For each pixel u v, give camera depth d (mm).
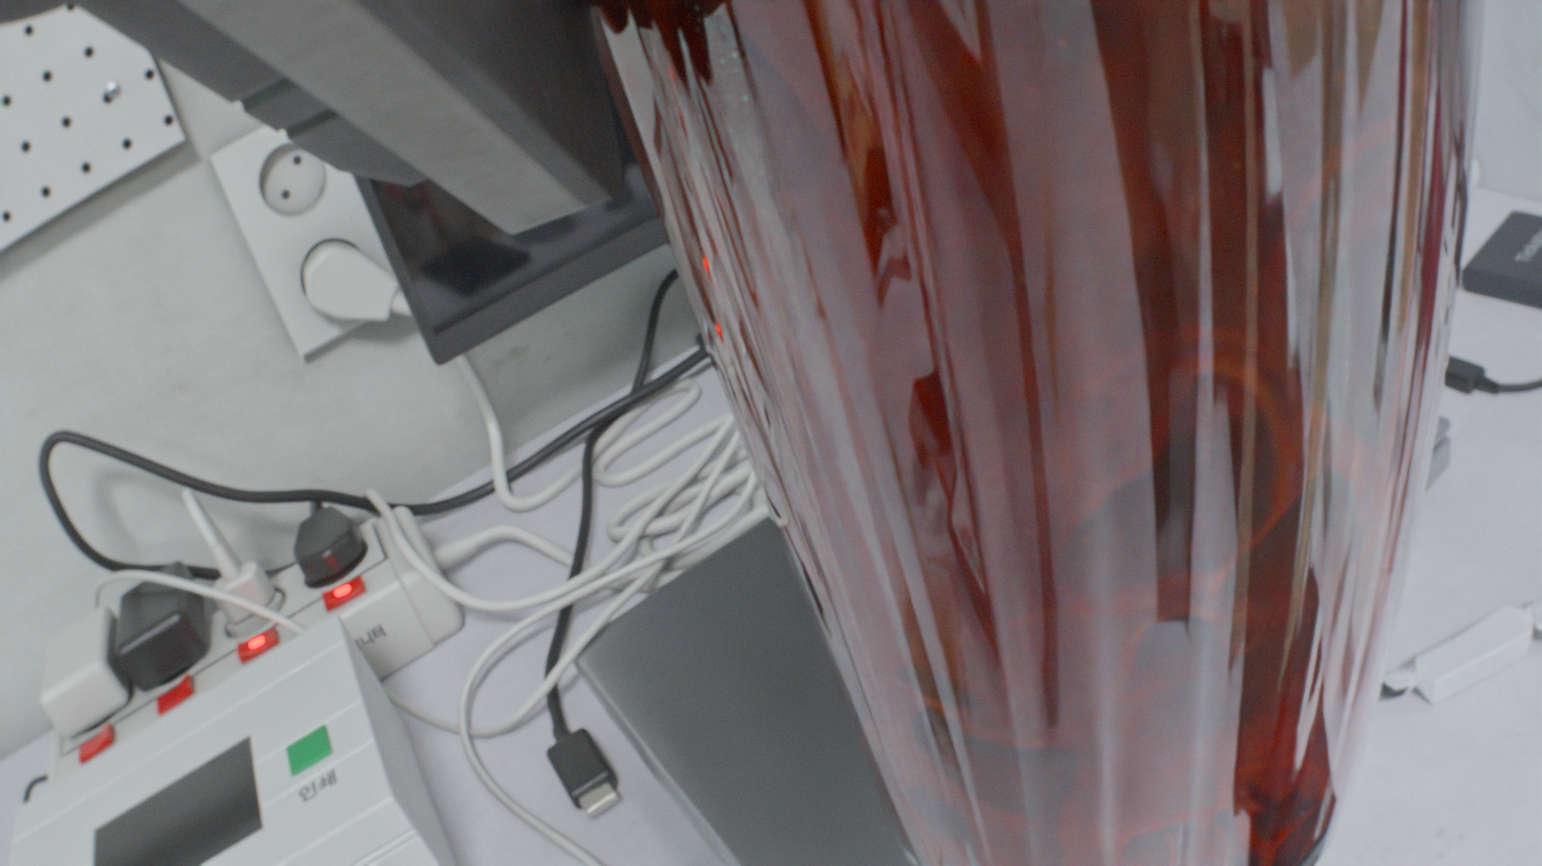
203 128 551
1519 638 320
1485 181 585
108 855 362
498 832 419
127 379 566
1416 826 293
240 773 384
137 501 586
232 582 522
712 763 384
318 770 373
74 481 564
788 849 342
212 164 559
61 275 532
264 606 532
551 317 684
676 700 418
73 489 565
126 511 584
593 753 426
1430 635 350
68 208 525
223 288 581
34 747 575
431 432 667
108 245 542
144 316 562
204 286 576
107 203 535
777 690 405
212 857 347
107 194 534
